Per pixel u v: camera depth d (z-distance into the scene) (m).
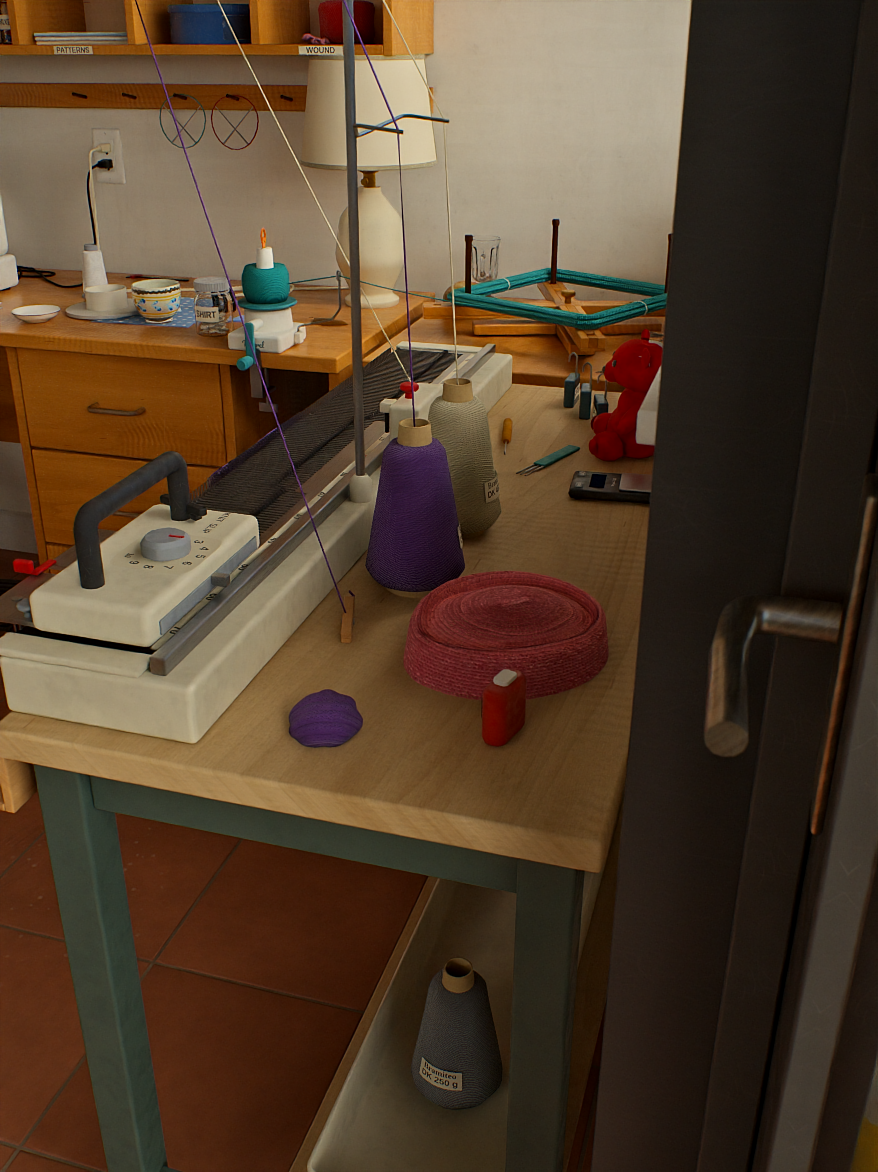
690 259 0.536
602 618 1.027
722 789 0.648
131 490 0.965
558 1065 0.931
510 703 0.899
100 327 2.149
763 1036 0.696
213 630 0.973
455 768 0.886
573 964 0.904
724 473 0.573
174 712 0.901
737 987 0.687
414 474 1.096
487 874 0.887
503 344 2.034
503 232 2.368
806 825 0.628
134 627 0.910
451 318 2.063
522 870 0.859
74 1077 1.524
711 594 0.602
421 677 1.000
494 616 1.017
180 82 2.433
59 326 2.157
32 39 2.272
